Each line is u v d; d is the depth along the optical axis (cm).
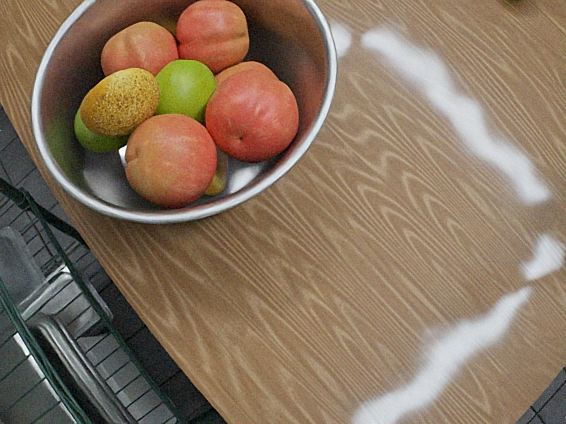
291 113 44.8
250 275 54.0
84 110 41.7
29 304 116.8
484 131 58.0
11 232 147.5
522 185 56.1
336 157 57.3
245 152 45.7
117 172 54.9
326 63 46.1
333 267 54.1
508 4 63.5
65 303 116.9
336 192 56.3
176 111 47.1
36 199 150.2
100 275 143.6
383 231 55.0
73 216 56.1
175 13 55.8
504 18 62.7
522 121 58.4
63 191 56.9
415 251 54.4
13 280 143.2
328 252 54.5
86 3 48.8
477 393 50.0
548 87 59.7
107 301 141.5
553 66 60.7
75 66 51.0
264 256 54.5
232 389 50.8
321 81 46.5
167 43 50.0
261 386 50.9
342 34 61.8
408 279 53.6
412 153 57.3
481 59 60.8
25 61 62.3
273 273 54.0
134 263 54.5
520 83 59.8
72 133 50.1
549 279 53.1
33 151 58.4
